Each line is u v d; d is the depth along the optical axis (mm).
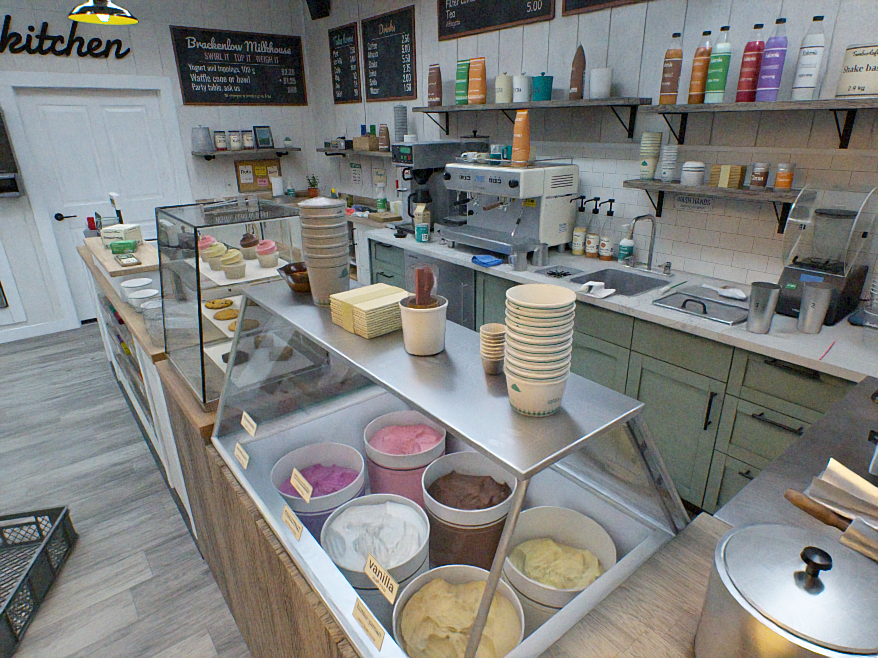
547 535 1278
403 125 4038
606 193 2933
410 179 3628
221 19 4674
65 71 4115
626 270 2745
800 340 1859
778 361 1853
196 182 4913
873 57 1790
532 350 692
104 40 4210
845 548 713
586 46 2825
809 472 1170
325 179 5525
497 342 836
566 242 3079
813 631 598
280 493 1311
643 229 2810
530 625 1096
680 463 2272
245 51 4859
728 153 2391
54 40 4009
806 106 1929
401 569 1103
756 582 660
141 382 2502
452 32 3563
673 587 889
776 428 1921
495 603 1038
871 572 673
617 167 2842
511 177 2755
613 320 2357
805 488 1120
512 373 728
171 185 4857
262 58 4965
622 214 2886
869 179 2021
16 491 2562
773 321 2034
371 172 4793
